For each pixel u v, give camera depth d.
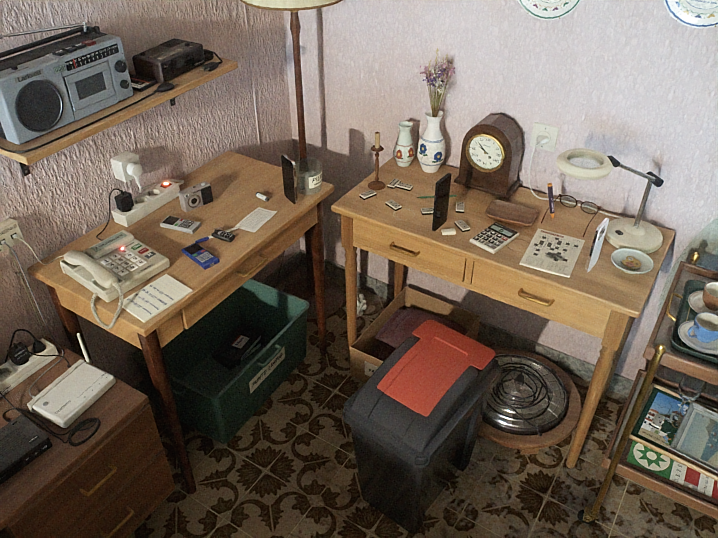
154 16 1.802
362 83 2.233
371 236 1.995
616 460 1.711
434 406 1.643
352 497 1.990
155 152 1.973
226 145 2.240
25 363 1.698
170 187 1.947
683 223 1.869
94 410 1.608
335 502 1.977
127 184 1.921
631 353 2.209
